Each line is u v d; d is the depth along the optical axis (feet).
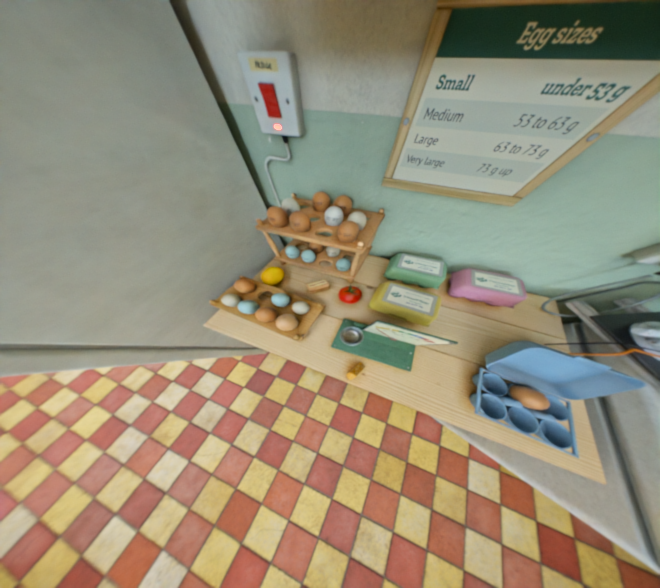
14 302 0.605
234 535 2.165
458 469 2.523
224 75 0.801
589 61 0.484
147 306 1.001
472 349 1.153
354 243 0.999
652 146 0.589
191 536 2.158
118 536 2.153
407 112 0.693
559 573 2.026
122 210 0.730
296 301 1.207
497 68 0.541
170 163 0.795
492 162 0.754
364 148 0.884
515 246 1.113
